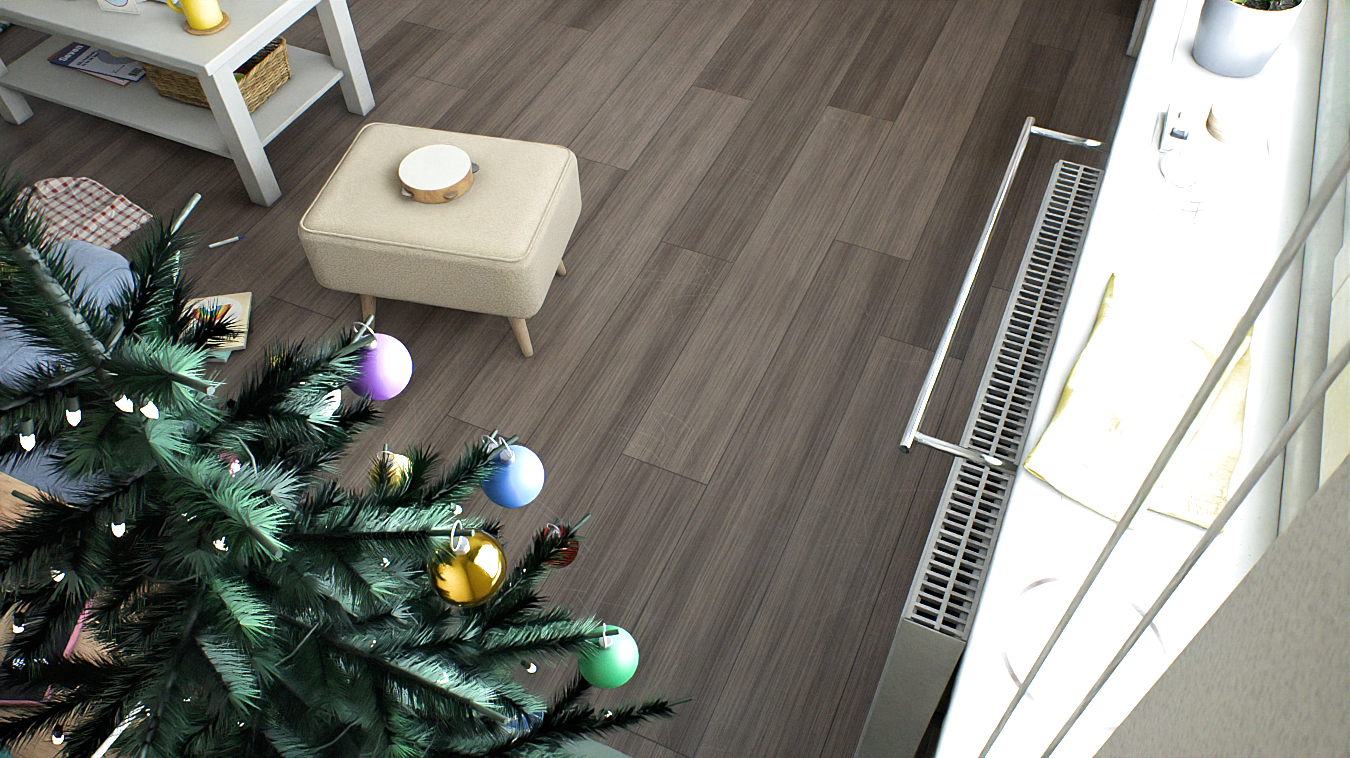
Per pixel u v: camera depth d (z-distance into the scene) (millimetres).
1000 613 836
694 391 2206
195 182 2680
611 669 778
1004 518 898
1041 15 3119
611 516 2009
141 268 528
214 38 2300
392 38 3097
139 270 518
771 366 2247
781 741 1722
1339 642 251
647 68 2975
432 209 2061
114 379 470
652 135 2775
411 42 3081
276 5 2384
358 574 600
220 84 2338
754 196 2608
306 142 2780
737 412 2168
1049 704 788
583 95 2896
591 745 1243
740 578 1918
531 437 2135
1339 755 231
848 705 1760
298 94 2684
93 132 2823
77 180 2664
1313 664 261
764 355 2268
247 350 2302
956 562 1113
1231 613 341
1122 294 1045
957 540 1137
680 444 2117
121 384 483
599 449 2112
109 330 546
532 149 2173
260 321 2358
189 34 2312
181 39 2299
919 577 1103
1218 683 330
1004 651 815
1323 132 1186
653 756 1710
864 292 2386
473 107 2868
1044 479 913
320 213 2068
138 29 2328
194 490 518
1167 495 902
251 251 2508
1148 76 1306
